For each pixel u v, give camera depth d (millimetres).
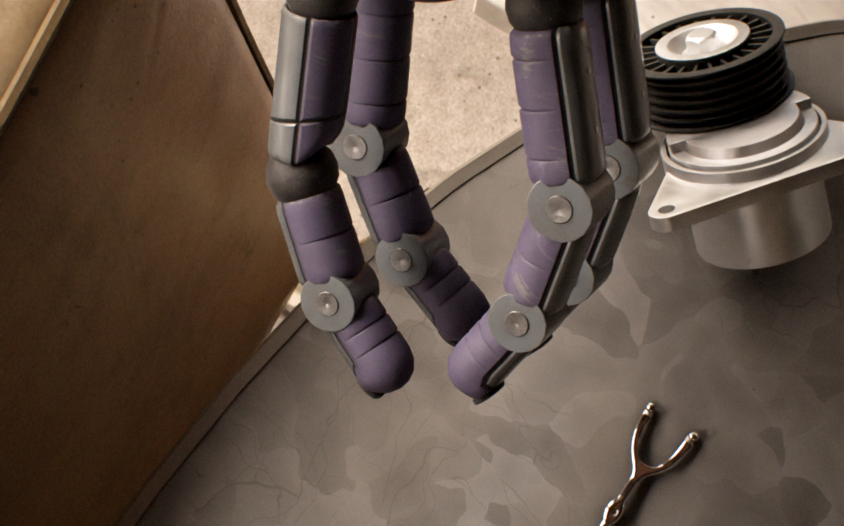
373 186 737
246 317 1058
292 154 692
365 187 738
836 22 855
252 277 1039
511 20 652
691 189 782
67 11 742
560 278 673
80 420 897
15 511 873
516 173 840
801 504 822
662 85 797
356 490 817
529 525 817
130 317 899
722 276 836
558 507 818
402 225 738
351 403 822
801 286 837
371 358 708
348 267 704
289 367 824
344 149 736
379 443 820
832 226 841
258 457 817
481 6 1190
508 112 1631
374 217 741
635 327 832
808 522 821
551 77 650
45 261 791
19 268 773
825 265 839
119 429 950
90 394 894
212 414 819
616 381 828
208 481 815
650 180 842
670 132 804
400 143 743
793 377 830
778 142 781
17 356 804
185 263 935
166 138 849
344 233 704
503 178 840
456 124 1627
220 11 860
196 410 1049
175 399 1007
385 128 733
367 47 720
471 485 819
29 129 743
